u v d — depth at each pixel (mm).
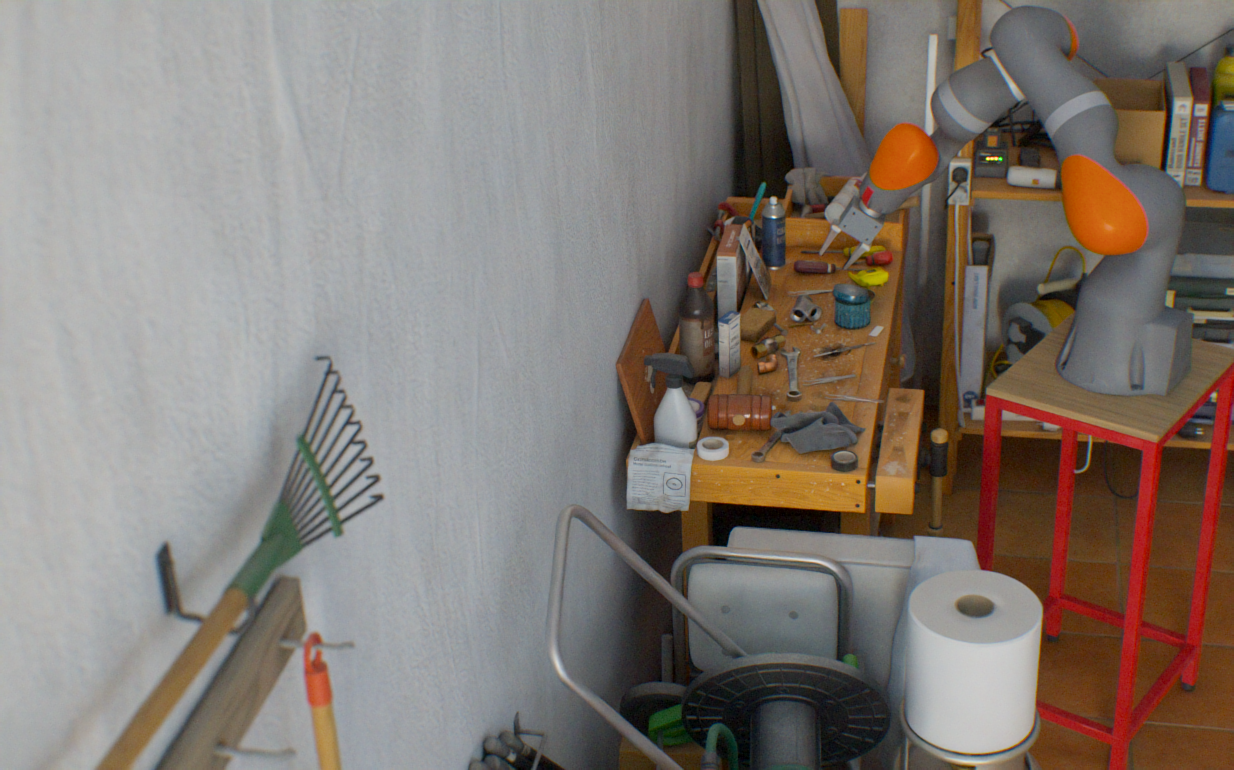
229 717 1760
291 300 1925
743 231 4225
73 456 1477
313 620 2041
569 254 3187
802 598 3505
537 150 2923
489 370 2716
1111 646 4443
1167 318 3689
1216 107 4533
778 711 3288
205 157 1685
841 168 4906
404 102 2245
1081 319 3748
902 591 3526
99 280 1503
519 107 2792
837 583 3523
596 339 3432
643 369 3749
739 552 3497
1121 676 3867
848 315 4070
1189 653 4189
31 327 1400
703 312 3903
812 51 4848
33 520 1422
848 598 3500
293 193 1908
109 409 1530
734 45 4958
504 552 2853
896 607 3554
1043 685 4321
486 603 2770
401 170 2252
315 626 2049
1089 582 4682
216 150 1707
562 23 3023
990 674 3115
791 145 4931
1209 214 5093
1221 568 4713
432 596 2494
